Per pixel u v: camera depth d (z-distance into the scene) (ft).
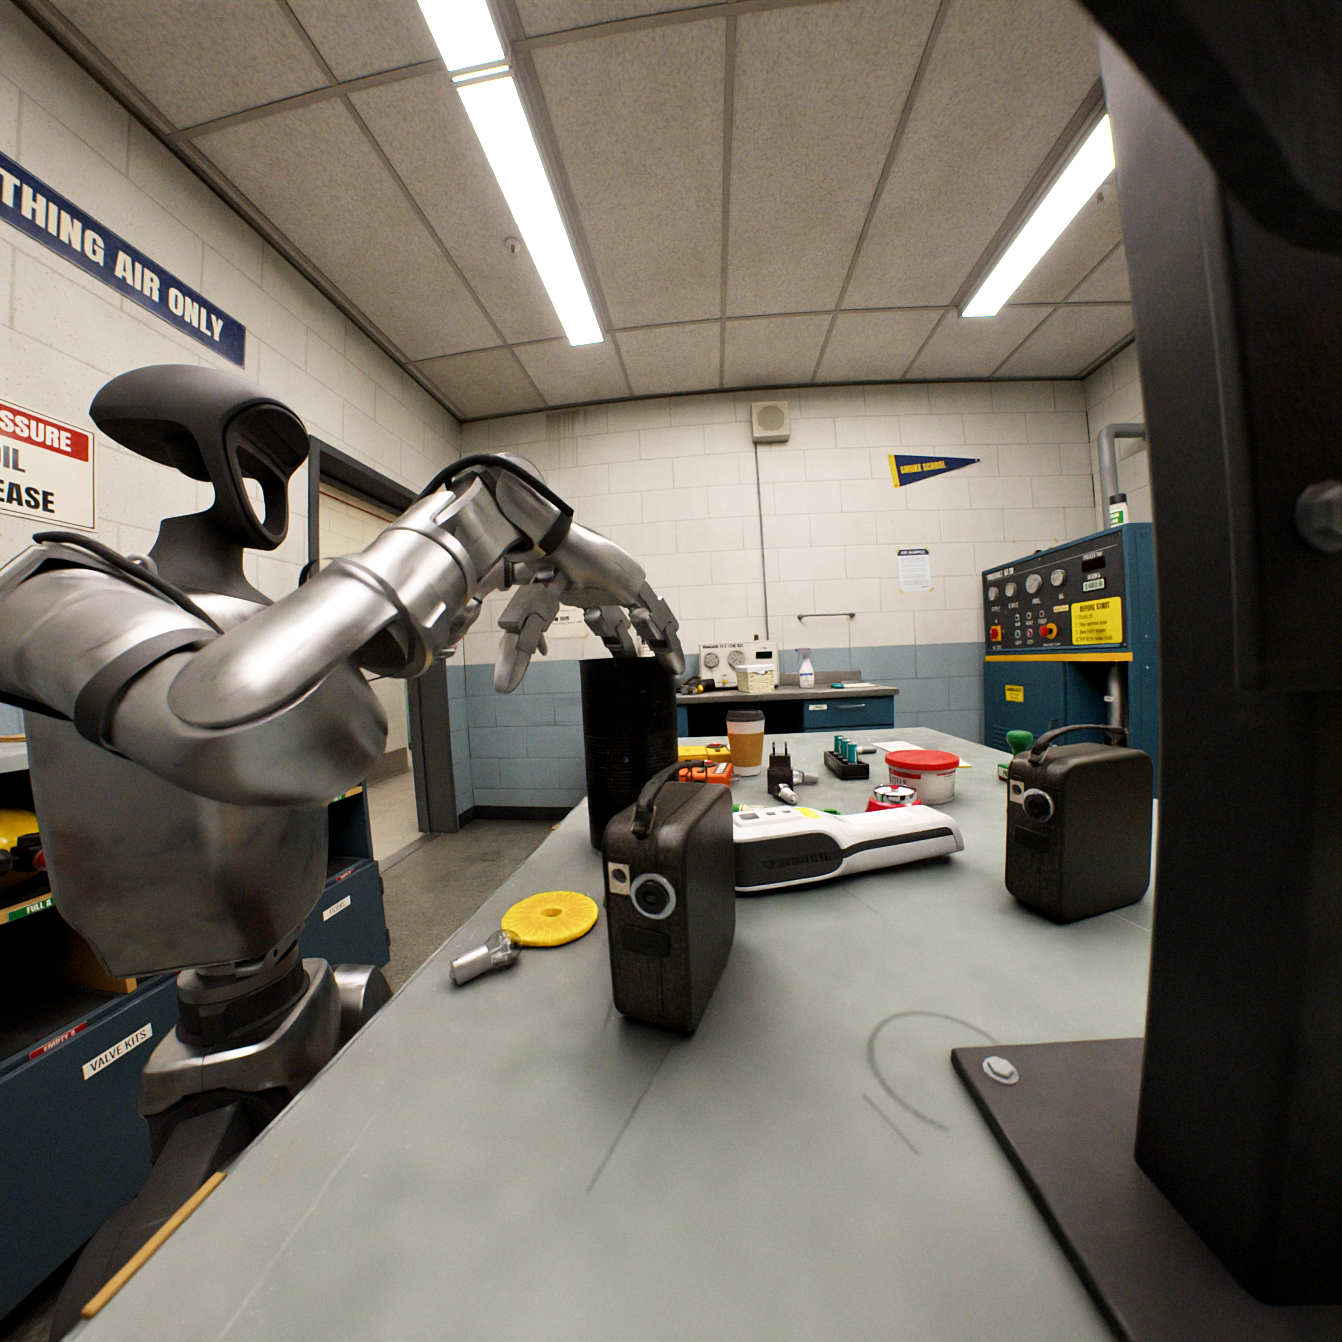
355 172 4.531
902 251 5.971
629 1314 0.362
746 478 9.590
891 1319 0.347
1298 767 0.306
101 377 3.589
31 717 0.765
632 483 9.812
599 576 1.078
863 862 1.208
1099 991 0.709
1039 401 8.962
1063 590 6.640
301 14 3.226
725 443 9.609
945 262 6.136
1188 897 0.389
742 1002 0.778
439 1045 0.686
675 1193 0.465
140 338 3.875
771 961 0.892
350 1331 0.346
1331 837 0.300
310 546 5.971
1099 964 0.775
